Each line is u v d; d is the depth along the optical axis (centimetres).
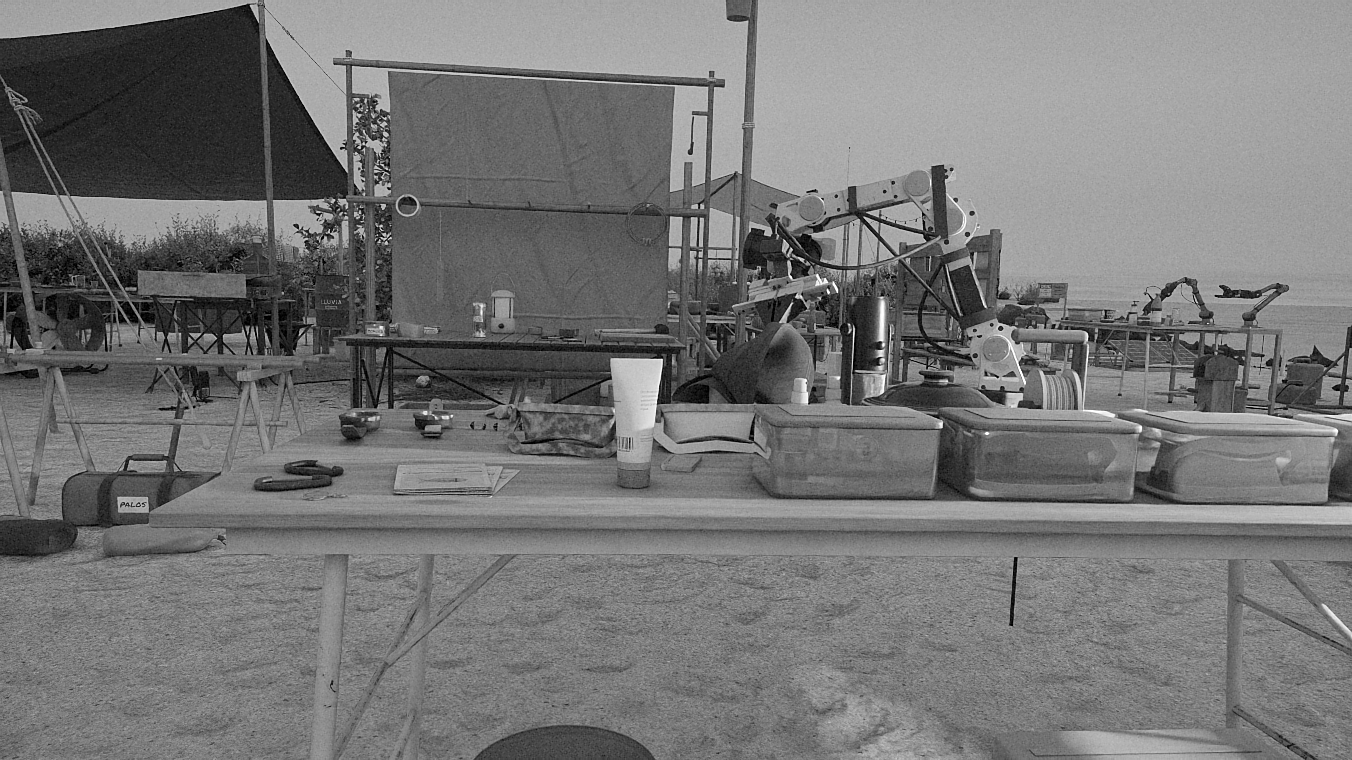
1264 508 105.3
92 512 342.6
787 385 148.5
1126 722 212.1
